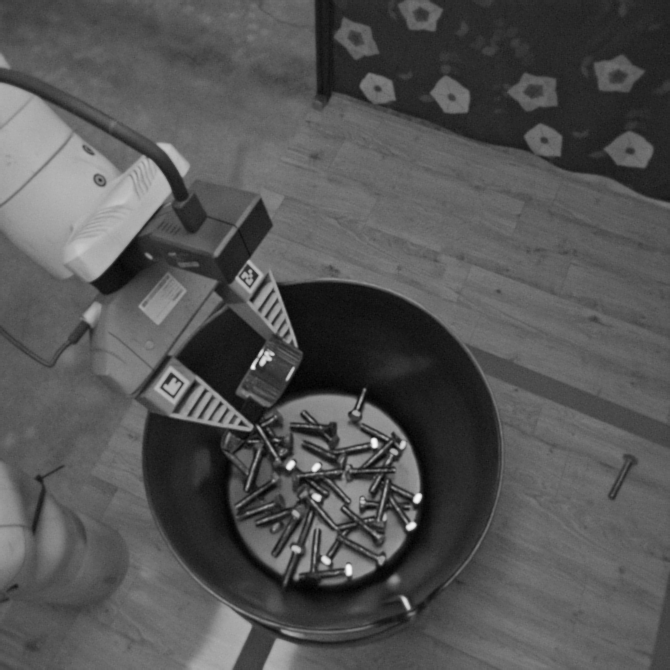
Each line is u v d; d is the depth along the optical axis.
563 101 0.900
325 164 0.996
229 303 0.470
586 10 0.778
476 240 0.939
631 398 0.838
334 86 1.047
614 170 0.970
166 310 0.405
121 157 1.997
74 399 1.663
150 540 0.759
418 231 0.945
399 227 0.948
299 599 0.655
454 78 0.937
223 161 1.993
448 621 0.725
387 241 0.937
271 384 0.442
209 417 0.448
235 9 2.278
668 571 0.748
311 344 0.746
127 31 2.229
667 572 0.748
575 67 0.848
